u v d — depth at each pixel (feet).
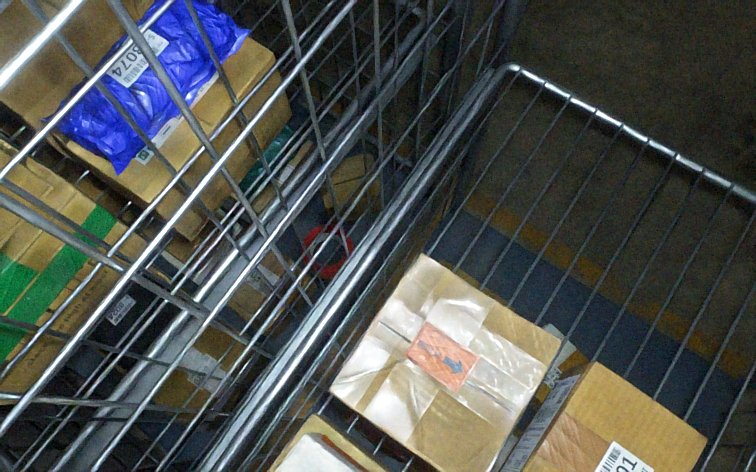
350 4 1.117
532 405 4.201
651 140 2.435
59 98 2.164
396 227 2.369
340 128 2.500
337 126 2.498
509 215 5.393
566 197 5.429
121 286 0.971
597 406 1.793
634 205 5.386
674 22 5.931
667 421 1.774
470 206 5.430
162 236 0.994
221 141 2.106
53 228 0.774
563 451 1.758
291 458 1.497
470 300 1.922
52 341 2.081
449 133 2.531
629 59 5.826
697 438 1.758
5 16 1.978
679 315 5.086
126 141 1.867
